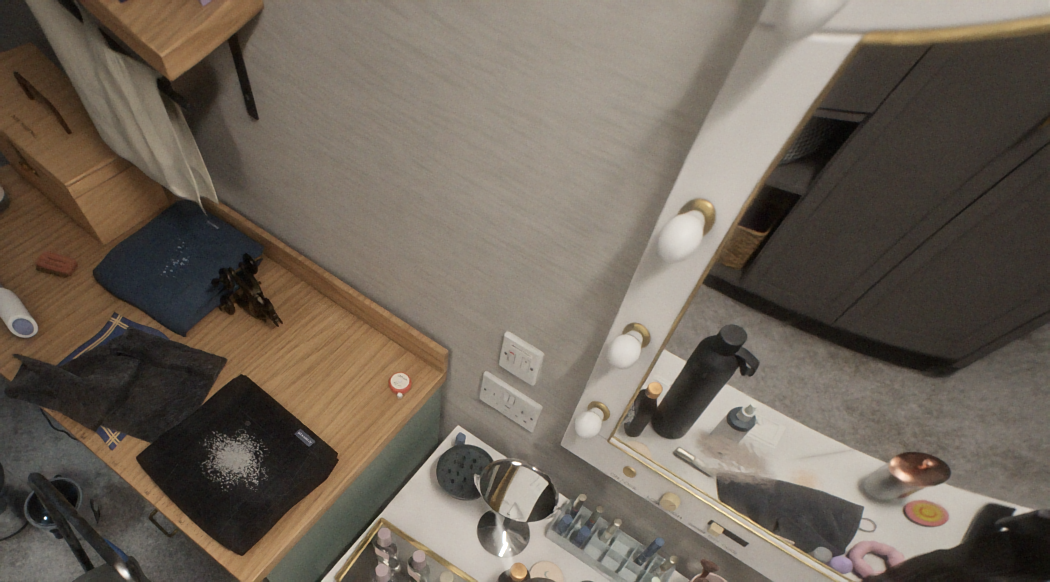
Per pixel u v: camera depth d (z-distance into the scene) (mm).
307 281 1304
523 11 658
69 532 1166
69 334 1261
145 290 1260
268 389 1196
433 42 744
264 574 1051
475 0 684
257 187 1230
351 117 914
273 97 1005
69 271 1322
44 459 2184
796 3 466
